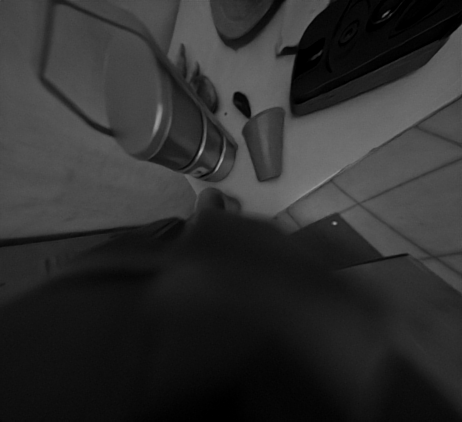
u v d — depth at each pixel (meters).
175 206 1.147
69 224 0.790
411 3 0.174
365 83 0.205
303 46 0.217
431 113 0.199
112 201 0.781
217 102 0.355
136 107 0.176
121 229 1.035
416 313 0.312
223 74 0.344
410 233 0.715
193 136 0.206
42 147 0.504
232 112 0.333
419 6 0.174
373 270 0.330
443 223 0.682
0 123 0.446
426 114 0.199
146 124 0.173
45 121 0.463
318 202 0.865
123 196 0.786
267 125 0.218
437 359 0.309
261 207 0.299
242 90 0.319
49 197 0.635
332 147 0.236
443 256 0.686
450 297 0.296
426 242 0.700
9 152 0.493
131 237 0.053
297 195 0.261
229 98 0.337
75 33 0.387
